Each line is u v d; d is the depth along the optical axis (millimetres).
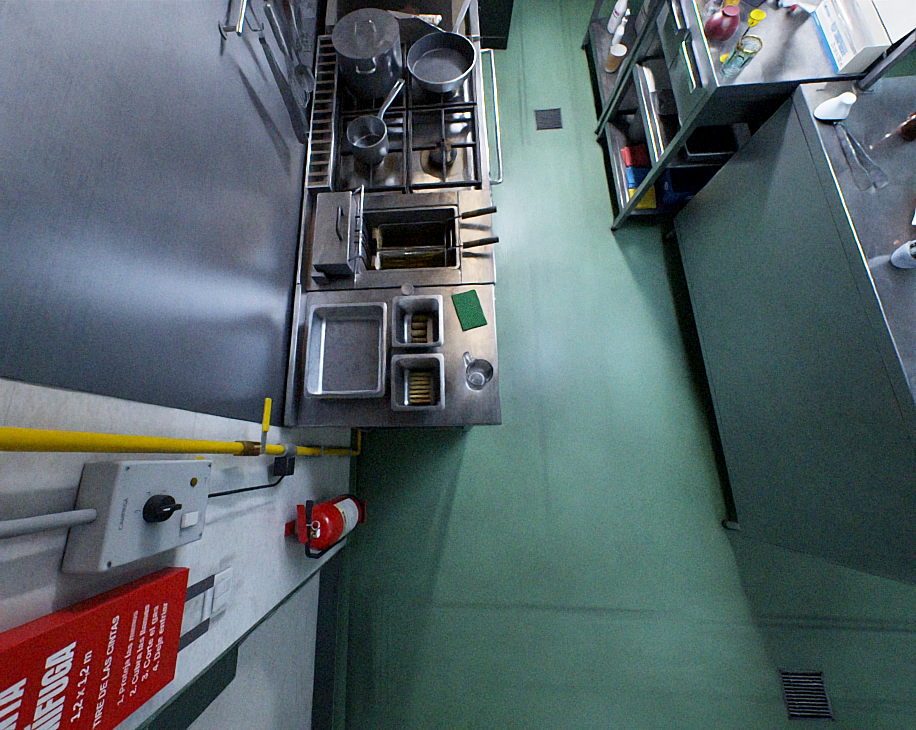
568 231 2216
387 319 1181
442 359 1029
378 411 1106
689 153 1641
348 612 1774
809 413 1291
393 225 1369
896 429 1043
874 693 1546
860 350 1129
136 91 590
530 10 2709
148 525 526
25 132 429
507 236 2238
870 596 1634
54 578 451
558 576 1747
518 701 1632
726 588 1683
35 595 430
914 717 1517
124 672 493
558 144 2384
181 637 606
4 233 406
